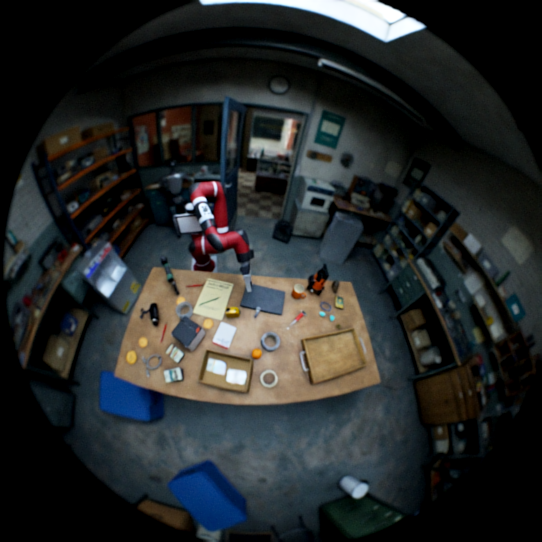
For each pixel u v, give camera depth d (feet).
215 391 2.225
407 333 6.051
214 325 3.066
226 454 2.651
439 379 3.504
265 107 5.497
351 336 3.420
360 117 5.708
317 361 2.929
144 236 7.639
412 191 6.755
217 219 3.234
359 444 3.168
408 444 2.817
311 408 4.114
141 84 2.867
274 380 2.581
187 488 1.142
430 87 1.641
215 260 4.691
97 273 3.550
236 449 2.839
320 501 1.601
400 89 2.609
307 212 8.595
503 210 2.150
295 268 8.220
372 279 8.851
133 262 6.321
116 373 1.738
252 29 1.368
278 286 4.055
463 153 3.384
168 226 8.586
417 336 5.572
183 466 1.948
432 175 5.684
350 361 3.000
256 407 3.921
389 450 2.812
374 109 5.204
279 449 3.041
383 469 2.250
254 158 16.928
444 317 4.168
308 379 2.680
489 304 2.917
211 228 2.414
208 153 16.836
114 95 2.336
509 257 2.097
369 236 10.950
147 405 2.415
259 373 2.623
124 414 1.927
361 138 6.638
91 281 3.270
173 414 3.074
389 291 8.467
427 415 3.235
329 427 3.668
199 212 2.443
